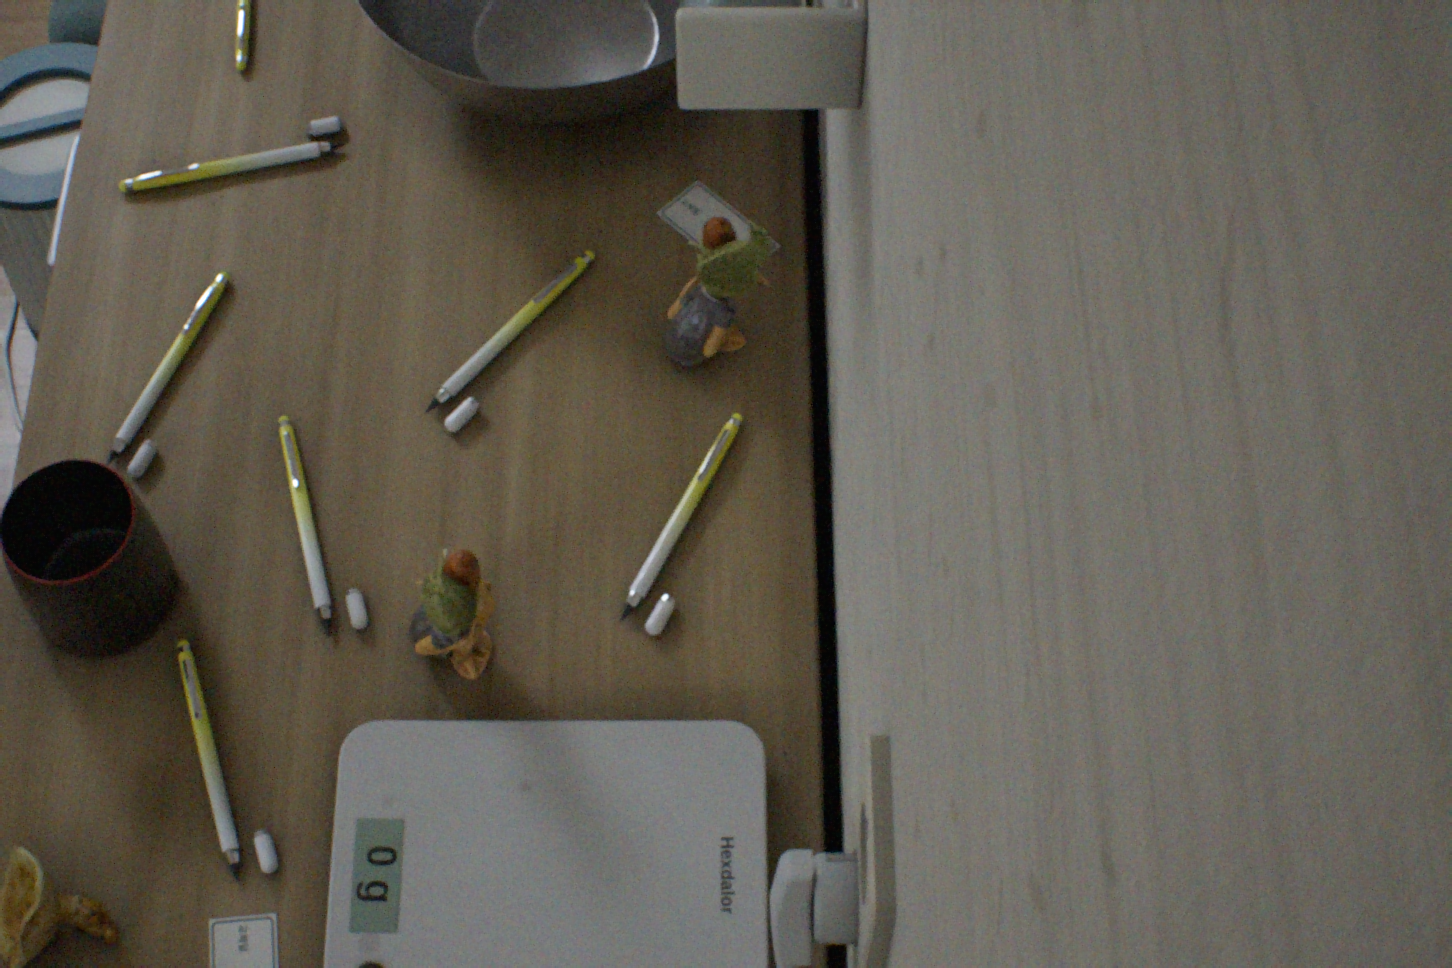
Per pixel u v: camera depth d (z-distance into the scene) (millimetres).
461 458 1204
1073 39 370
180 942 1062
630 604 1151
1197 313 276
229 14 1372
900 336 741
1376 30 196
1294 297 228
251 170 1307
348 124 1324
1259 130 242
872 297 876
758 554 1173
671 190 1297
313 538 1169
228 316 1252
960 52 546
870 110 876
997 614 483
